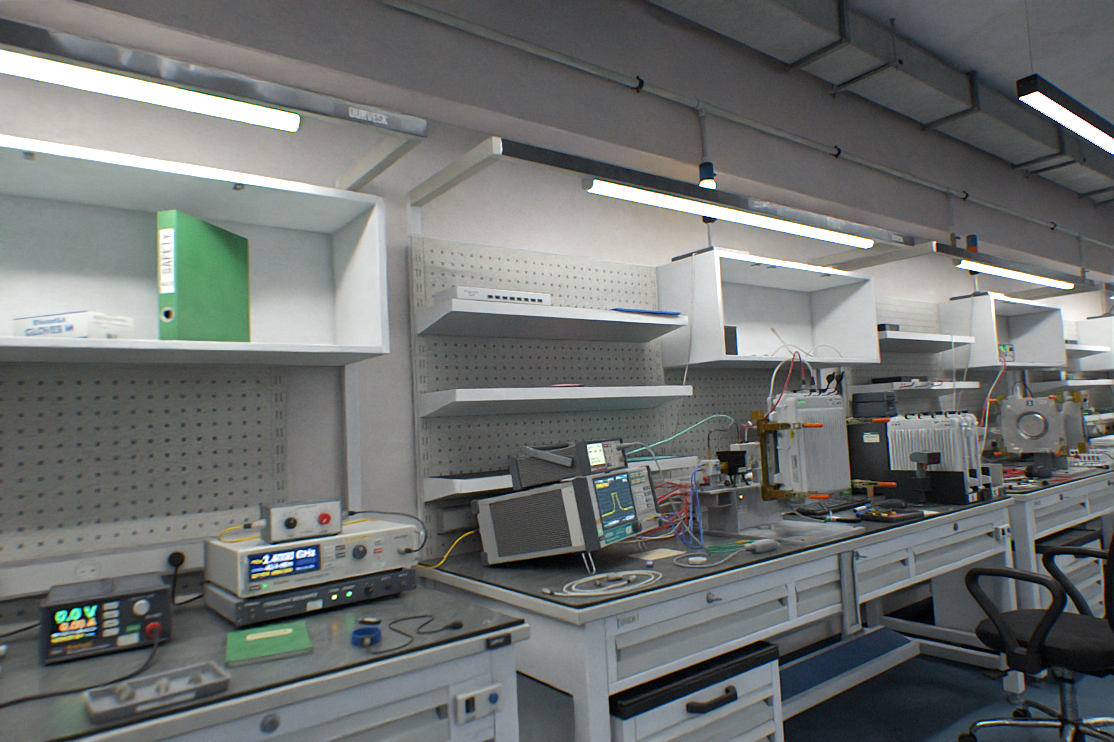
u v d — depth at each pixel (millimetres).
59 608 1361
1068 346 5228
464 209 2521
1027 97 2798
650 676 1710
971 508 2790
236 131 2072
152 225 1880
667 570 1912
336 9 2133
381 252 1905
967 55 3814
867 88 3679
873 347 3428
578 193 2854
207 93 1508
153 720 1081
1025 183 5397
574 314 2397
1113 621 2164
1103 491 3768
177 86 1472
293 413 2100
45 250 1734
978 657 3063
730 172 3220
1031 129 4512
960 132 4346
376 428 2252
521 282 2571
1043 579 2271
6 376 1653
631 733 1643
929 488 2867
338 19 2134
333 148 2246
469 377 2405
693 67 3125
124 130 1897
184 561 1797
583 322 2478
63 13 1761
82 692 1197
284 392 2031
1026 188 5400
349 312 2062
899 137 4232
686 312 2863
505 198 2634
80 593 1468
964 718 2832
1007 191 5169
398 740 1320
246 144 2086
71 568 1657
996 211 5015
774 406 2328
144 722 1074
